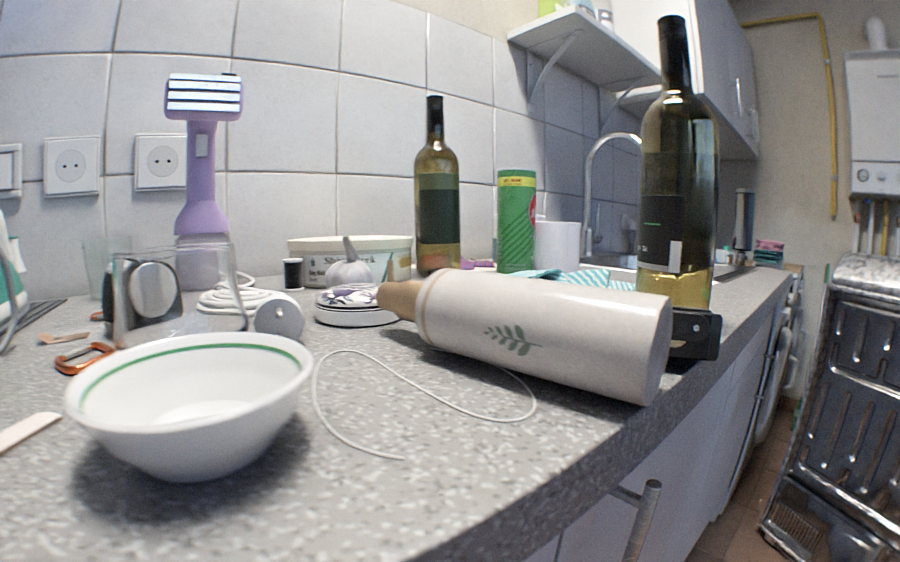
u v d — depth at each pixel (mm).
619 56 898
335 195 683
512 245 615
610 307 166
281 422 122
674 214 286
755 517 991
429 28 735
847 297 709
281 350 165
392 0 682
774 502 874
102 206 441
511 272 623
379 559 86
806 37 1316
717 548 904
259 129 575
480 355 217
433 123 570
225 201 564
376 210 738
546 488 122
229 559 79
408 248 564
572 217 1134
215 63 505
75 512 78
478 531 103
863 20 1036
